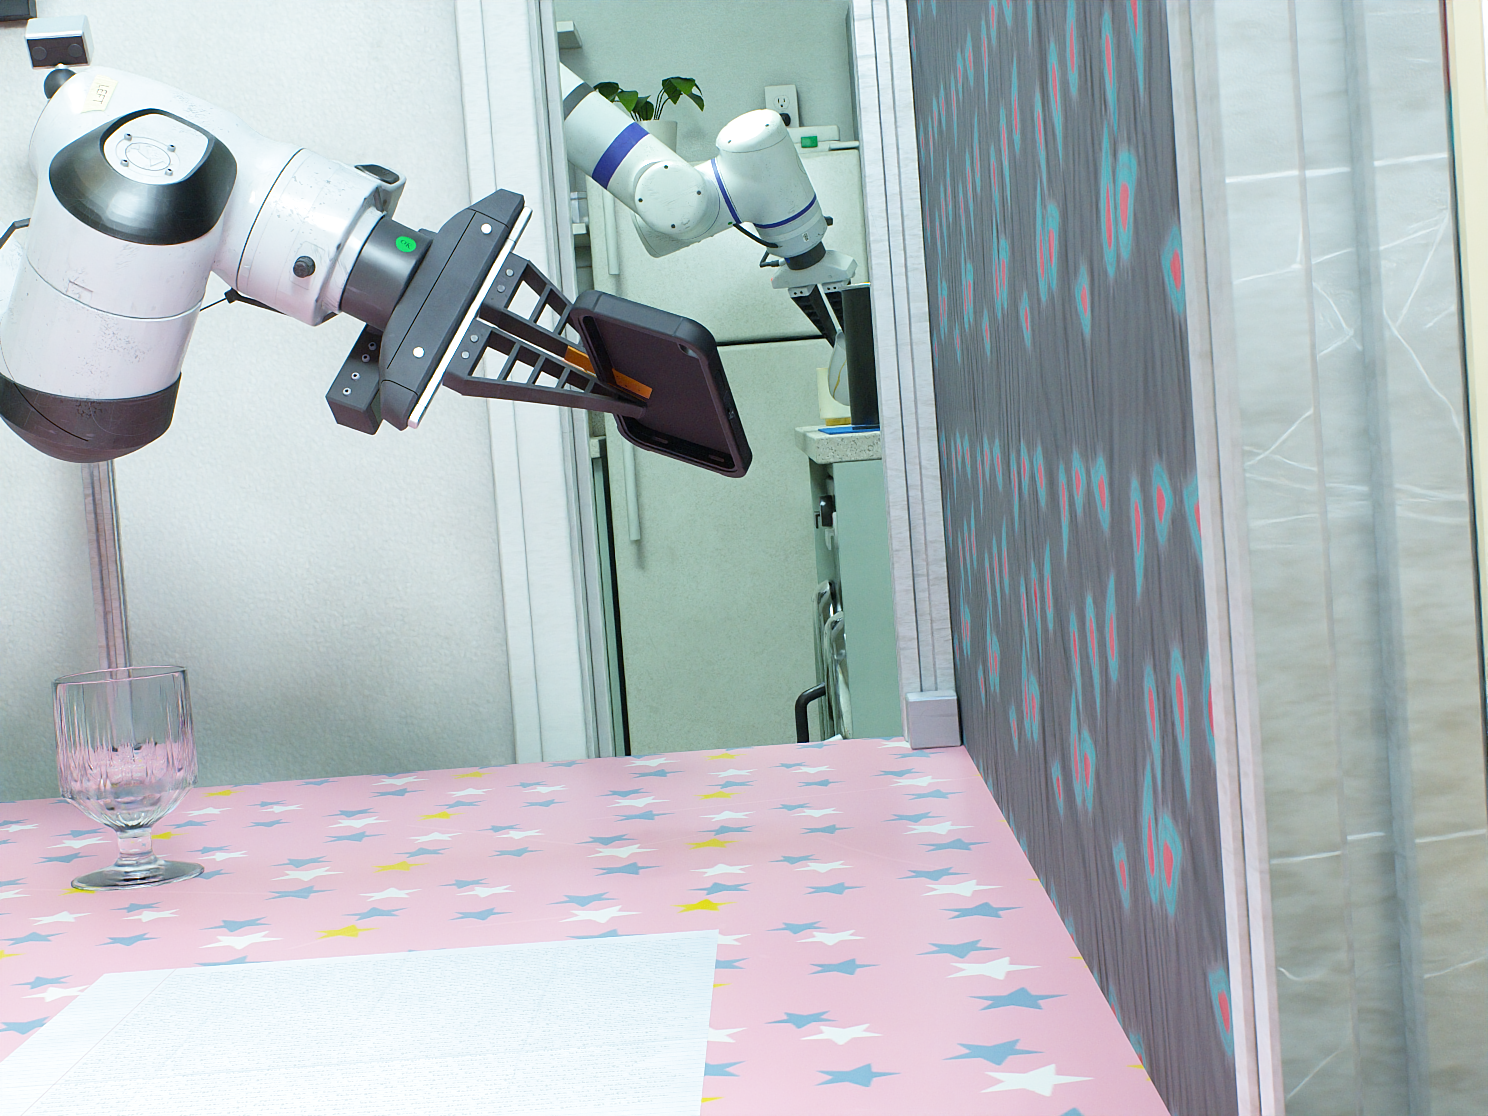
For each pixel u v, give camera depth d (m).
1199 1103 0.791
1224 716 0.455
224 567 2.031
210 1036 1.079
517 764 1.867
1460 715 0.428
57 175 1.295
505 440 2.007
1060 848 1.164
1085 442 0.955
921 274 1.804
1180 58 0.449
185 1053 1.052
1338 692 0.437
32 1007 1.164
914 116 1.798
